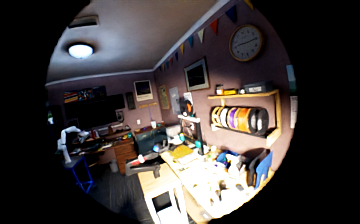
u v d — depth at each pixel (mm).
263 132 739
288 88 644
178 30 1425
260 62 798
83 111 2544
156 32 1386
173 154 1288
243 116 811
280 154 726
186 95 1888
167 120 2984
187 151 1300
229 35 989
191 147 1455
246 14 787
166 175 1027
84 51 1261
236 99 1065
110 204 1491
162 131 2924
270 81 684
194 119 1207
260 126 719
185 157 1248
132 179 2143
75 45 1158
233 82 1062
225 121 952
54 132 1940
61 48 1146
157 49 1933
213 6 1011
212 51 1222
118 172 2433
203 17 1181
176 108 2331
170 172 1063
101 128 2708
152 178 1010
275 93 705
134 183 2017
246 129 790
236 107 978
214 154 1292
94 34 1128
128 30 1221
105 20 961
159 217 1050
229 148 1239
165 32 1424
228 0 878
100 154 2140
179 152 1310
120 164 2246
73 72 2104
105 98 2765
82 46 1215
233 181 828
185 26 1352
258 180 651
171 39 1651
